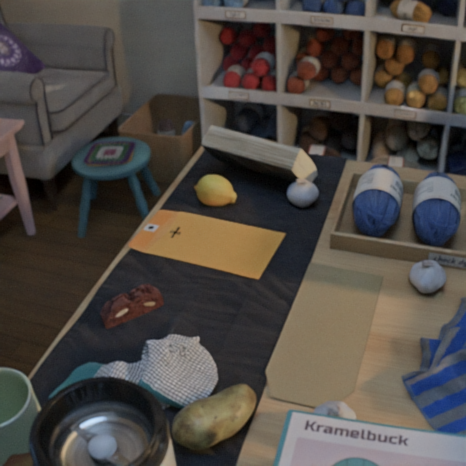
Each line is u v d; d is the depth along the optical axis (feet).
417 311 2.701
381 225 3.009
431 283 2.712
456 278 2.868
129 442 1.790
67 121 7.702
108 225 7.860
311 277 2.913
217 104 8.377
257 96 7.550
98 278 7.007
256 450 2.158
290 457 1.812
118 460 1.694
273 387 2.383
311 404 2.307
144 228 3.293
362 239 3.002
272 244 3.130
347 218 3.283
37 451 1.603
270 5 7.381
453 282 2.846
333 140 8.227
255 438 2.201
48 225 7.919
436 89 6.969
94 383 1.809
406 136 7.867
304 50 7.845
